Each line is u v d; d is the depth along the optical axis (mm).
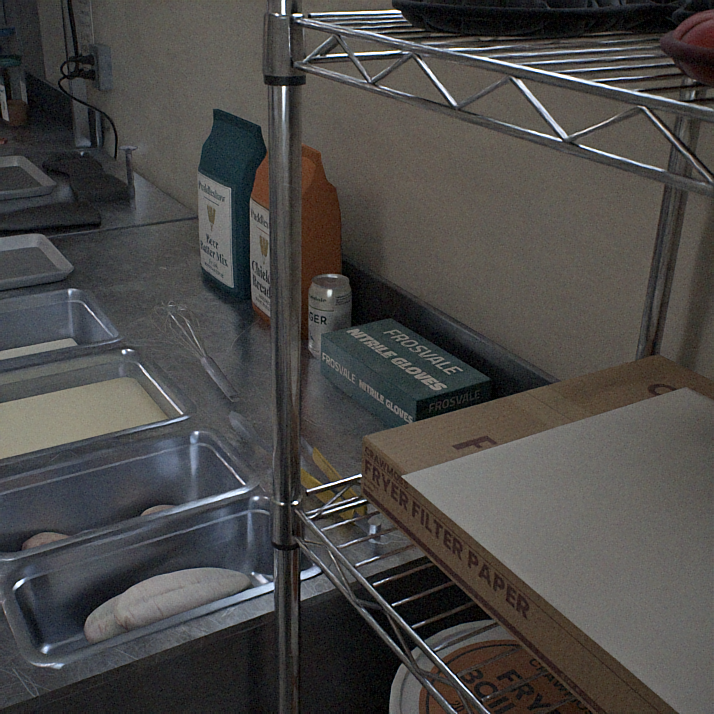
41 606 1011
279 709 929
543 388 906
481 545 689
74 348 1470
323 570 792
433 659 660
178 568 1086
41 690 836
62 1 2504
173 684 908
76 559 1021
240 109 1925
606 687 599
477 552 695
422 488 742
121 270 1794
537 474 766
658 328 998
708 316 1016
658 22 608
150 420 1361
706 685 560
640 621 609
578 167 1138
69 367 1435
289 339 759
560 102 1143
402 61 552
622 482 758
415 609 1051
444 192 1381
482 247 1330
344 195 1633
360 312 1575
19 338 1669
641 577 650
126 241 1948
